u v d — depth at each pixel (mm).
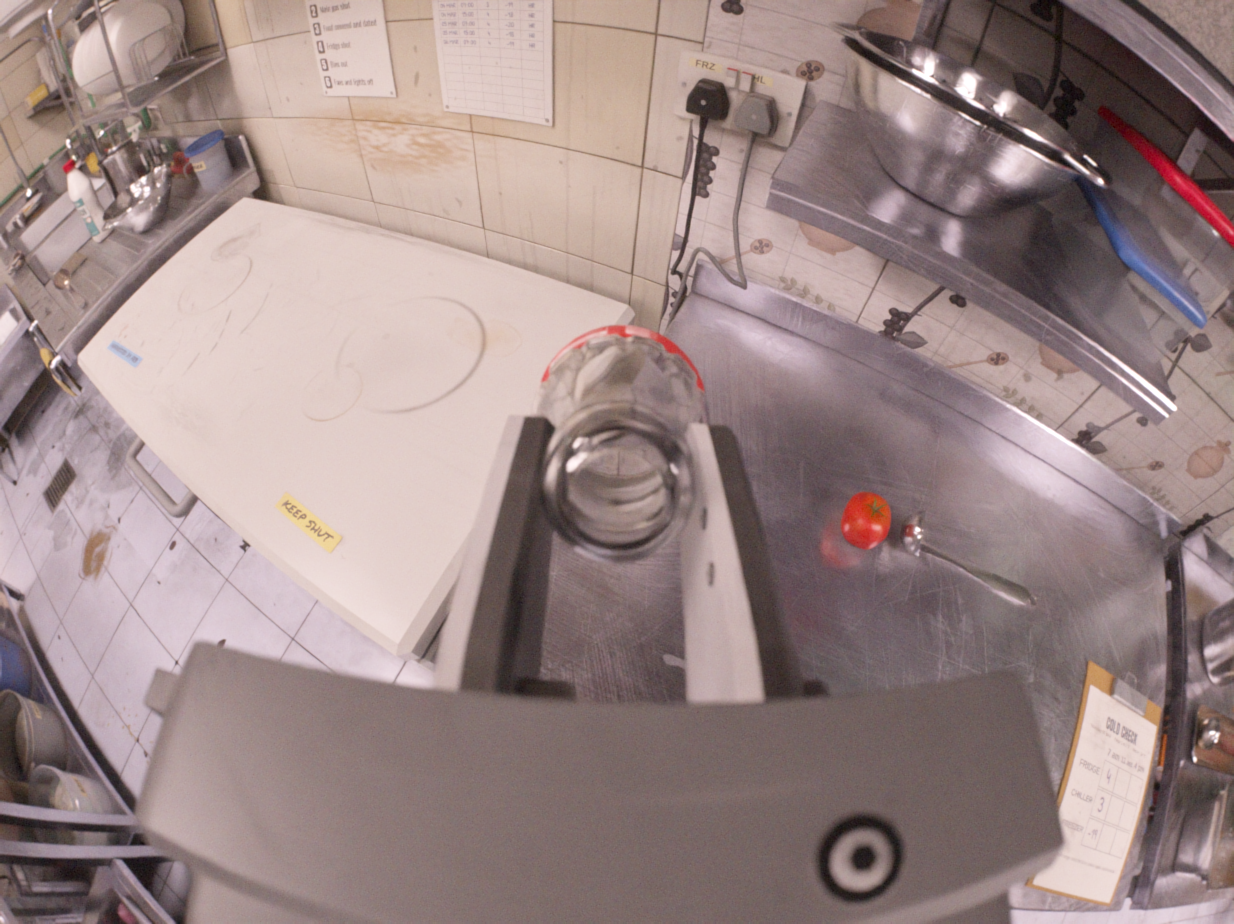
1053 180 255
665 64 522
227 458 576
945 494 611
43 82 796
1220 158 212
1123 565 562
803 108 497
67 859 401
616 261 830
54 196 1129
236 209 901
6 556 1158
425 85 667
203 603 1251
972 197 312
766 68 471
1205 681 425
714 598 71
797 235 644
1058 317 302
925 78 249
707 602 75
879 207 342
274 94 769
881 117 307
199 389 632
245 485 559
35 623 1064
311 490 563
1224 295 293
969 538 579
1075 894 310
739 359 703
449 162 790
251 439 594
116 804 745
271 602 1287
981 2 288
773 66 470
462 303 732
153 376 643
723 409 656
